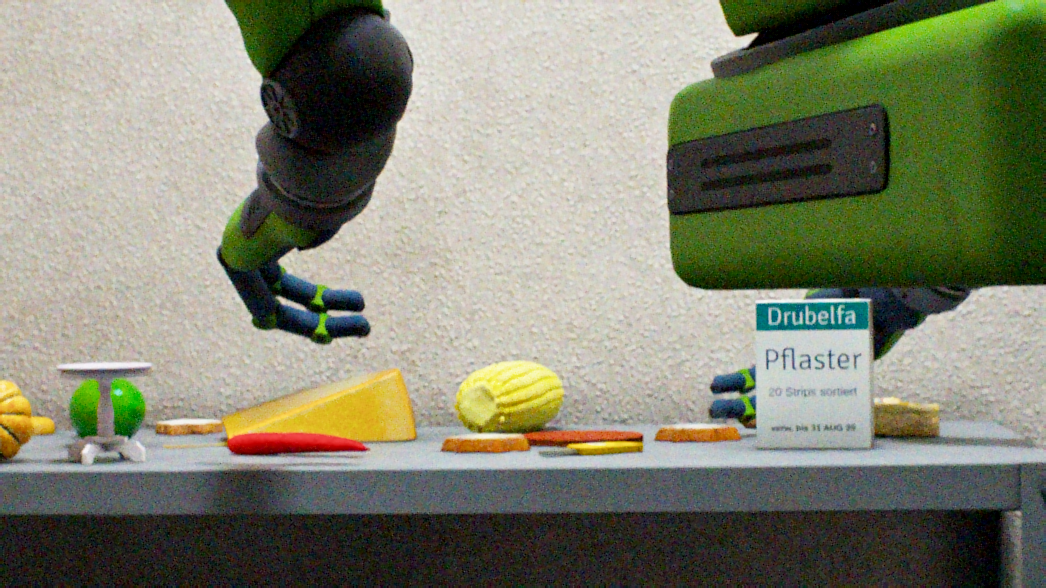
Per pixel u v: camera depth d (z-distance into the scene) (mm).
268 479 1308
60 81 1750
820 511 1271
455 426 1715
